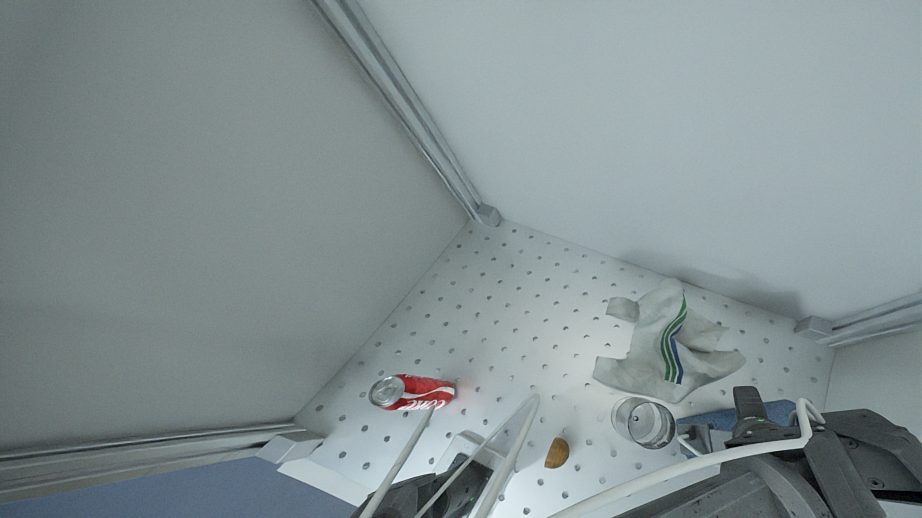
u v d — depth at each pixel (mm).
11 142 262
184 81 295
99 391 329
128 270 306
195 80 299
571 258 576
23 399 307
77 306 299
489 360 500
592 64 273
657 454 438
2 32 253
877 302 403
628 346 503
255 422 435
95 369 321
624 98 285
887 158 253
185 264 325
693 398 468
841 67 218
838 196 291
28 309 288
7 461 304
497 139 408
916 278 348
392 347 513
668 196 370
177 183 306
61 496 410
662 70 254
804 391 468
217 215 327
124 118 282
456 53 327
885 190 274
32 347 297
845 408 421
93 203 285
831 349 493
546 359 498
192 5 292
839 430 185
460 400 475
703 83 250
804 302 459
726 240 400
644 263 546
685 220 396
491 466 423
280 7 325
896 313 377
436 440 453
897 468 171
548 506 416
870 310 416
